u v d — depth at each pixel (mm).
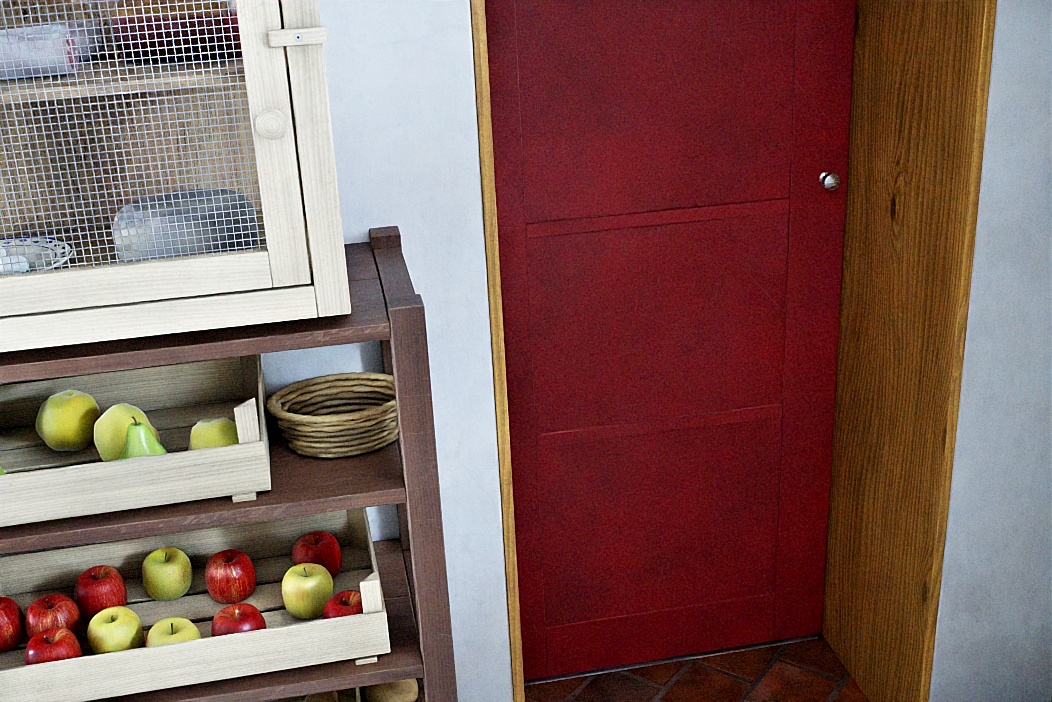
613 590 2713
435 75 1767
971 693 2415
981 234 2034
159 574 1834
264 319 1458
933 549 2266
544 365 2477
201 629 1789
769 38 2312
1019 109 1962
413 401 1556
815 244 2485
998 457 2211
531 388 2485
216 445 1577
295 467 1669
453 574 2085
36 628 1728
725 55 2308
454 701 1741
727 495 2676
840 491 2669
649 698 2692
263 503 1580
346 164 1791
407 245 1854
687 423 2584
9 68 1398
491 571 2097
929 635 2335
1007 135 1975
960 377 2129
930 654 2354
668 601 2752
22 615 1770
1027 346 2134
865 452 2517
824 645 2836
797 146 2398
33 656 1650
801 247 2481
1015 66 1932
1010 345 2126
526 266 2385
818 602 2828
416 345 1528
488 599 2117
